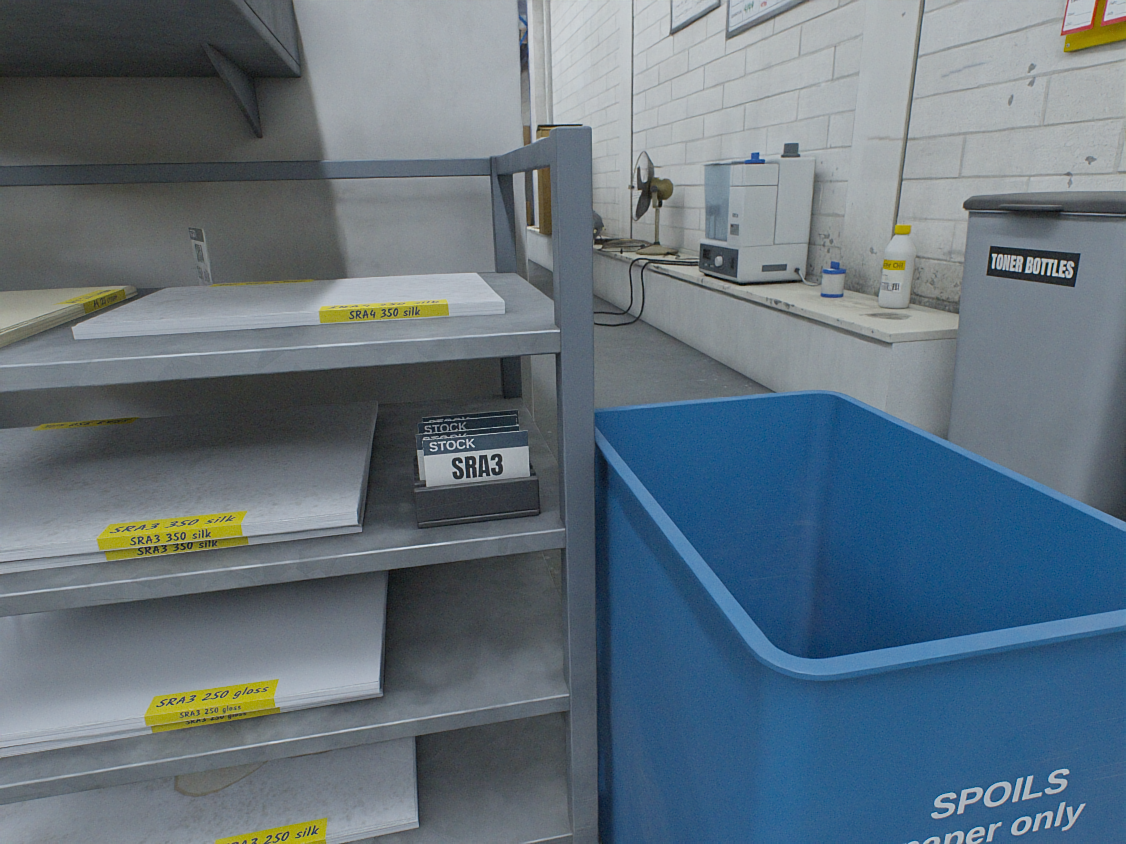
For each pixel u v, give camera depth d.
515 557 0.837
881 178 2.193
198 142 0.797
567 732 0.637
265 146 0.812
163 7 0.490
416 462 0.608
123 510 0.559
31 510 0.563
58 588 0.491
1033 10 1.628
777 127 2.781
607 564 0.586
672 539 0.399
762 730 0.319
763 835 0.334
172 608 0.712
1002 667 0.316
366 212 0.856
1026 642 0.305
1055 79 1.589
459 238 0.888
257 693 0.587
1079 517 0.424
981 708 0.322
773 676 0.305
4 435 0.747
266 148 0.813
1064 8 1.553
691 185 3.680
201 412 0.890
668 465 0.664
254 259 0.847
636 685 0.532
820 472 0.694
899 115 2.089
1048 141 1.620
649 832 0.538
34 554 0.509
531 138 7.368
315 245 0.856
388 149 0.839
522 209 0.892
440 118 0.840
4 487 0.610
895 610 0.602
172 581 0.505
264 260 0.850
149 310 0.568
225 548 0.539
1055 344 1.313
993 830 0.352
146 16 0.512
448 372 0.939
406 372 0.927
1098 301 1.221
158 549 0.528
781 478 0.693
